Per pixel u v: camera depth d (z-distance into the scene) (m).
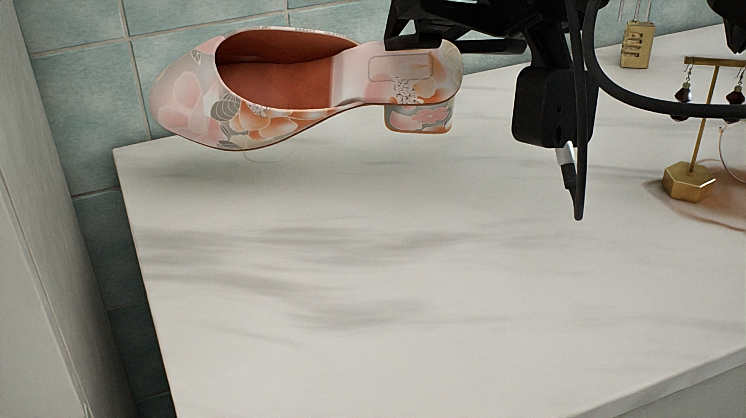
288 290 0.523
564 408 0.431
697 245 0.553
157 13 0.656
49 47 0.635
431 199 0.613
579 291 0.515
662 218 0.583
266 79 0.600
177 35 0.674
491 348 0.472
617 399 0.438
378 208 0.604
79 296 0.549
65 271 0.499
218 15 0.679
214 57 0.546
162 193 0.630
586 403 0.433
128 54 0.666
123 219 0.752
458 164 0.657
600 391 0.440
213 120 0.555
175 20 0.666
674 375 0.451
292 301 0.514
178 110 0.558
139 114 0.700
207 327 0.494
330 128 0.718
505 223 0.583
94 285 0.718
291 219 0.594
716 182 0.622
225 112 0.551
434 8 0.438
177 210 0.609
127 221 0.756
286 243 0.568
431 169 0.651
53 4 0.618
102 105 0.681
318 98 0.578
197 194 0.628
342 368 0.461
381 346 0.476
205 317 0.502
